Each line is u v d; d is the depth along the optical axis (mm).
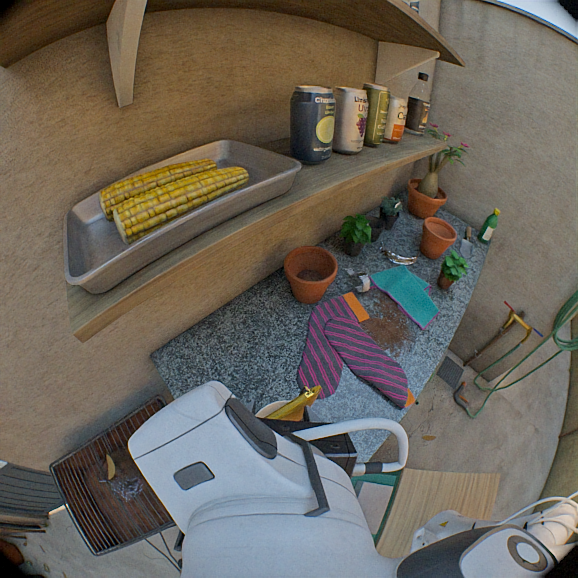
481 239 838
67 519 518
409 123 550
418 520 337
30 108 119
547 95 305
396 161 386
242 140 393
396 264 741
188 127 310
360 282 691
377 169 354
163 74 224
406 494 396
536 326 802
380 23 234
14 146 129
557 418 846
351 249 735
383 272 687
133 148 271
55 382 344
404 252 781
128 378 523
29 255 221
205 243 223
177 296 508
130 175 275
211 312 626
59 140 180
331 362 524
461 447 965
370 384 495
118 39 110
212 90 291
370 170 342
